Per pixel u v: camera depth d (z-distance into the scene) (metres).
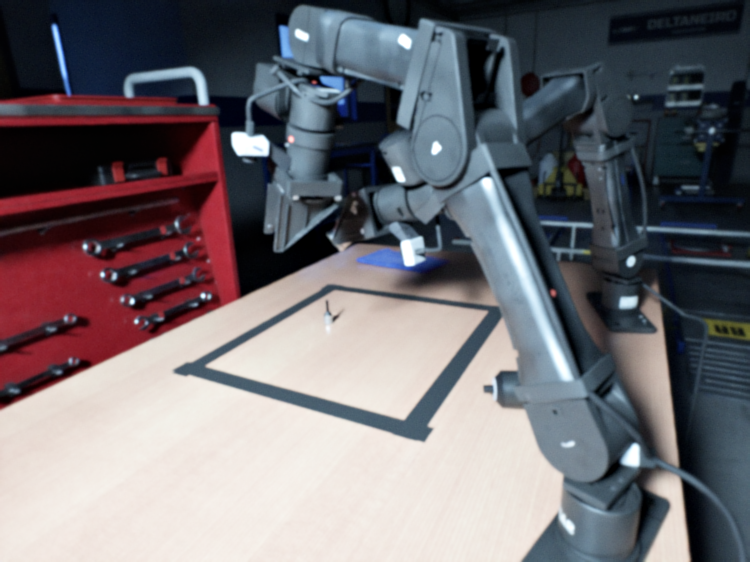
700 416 1.782
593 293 1.014
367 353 0.809
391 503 0.489
